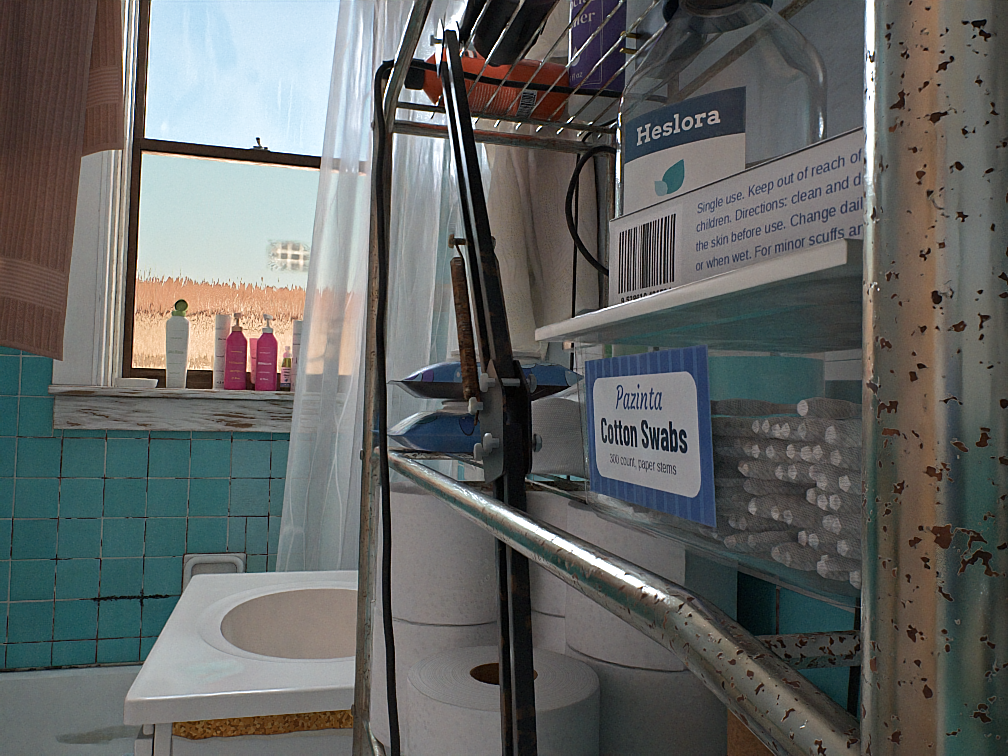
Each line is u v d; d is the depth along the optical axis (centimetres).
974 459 8.1
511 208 88.3
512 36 57.8
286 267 242.5
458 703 43.1
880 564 8.7
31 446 214.2
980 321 8.2
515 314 84.5
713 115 32.2
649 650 49.2
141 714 83.0
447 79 55.5
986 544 8.1
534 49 86.5
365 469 69.8
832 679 47.6
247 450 228.6
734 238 19.7
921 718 8.3
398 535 59.8
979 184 8.3
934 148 8.5
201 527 224.7
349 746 89.5
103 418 217.1
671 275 22.0
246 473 228.3
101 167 219.5
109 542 218.4
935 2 8.5
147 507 221.2
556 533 21.5
